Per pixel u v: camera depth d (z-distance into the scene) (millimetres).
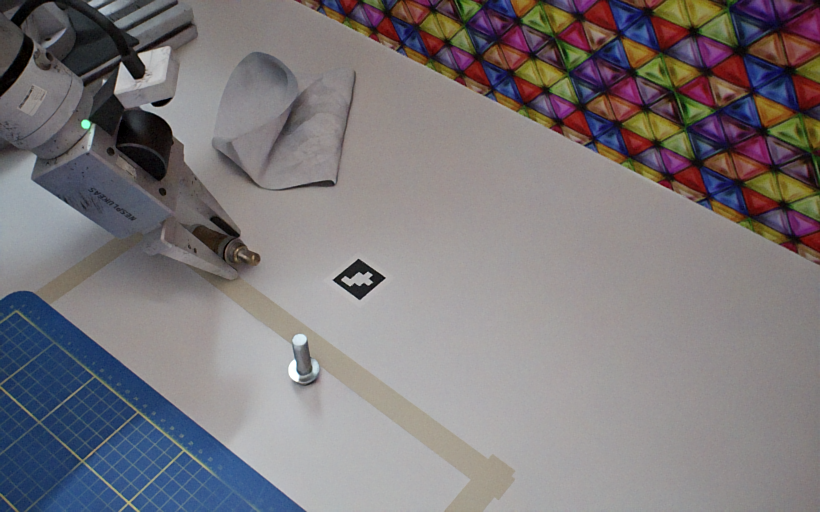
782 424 608
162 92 523
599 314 672
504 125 827
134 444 584
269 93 838
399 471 577
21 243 711
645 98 726
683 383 630
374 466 579
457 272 698
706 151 718
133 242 714
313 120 797
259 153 744
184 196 662
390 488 569
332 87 831
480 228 733
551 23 743
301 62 890
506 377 630
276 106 835
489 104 849
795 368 641
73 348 637
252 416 604
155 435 589
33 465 572
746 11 617
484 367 636
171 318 661
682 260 712
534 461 584
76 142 545
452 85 868
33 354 633
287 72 833
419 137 812
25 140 530
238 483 566
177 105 838
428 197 757
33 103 514
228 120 804
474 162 790
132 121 572
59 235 717
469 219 740
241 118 812
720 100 678
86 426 593
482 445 592
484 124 827
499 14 777
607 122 771
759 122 666
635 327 664
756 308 679
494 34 797
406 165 785
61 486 562
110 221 593
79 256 702
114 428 592
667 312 675
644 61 703
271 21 940
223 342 646
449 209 748
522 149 804
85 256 702
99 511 551
